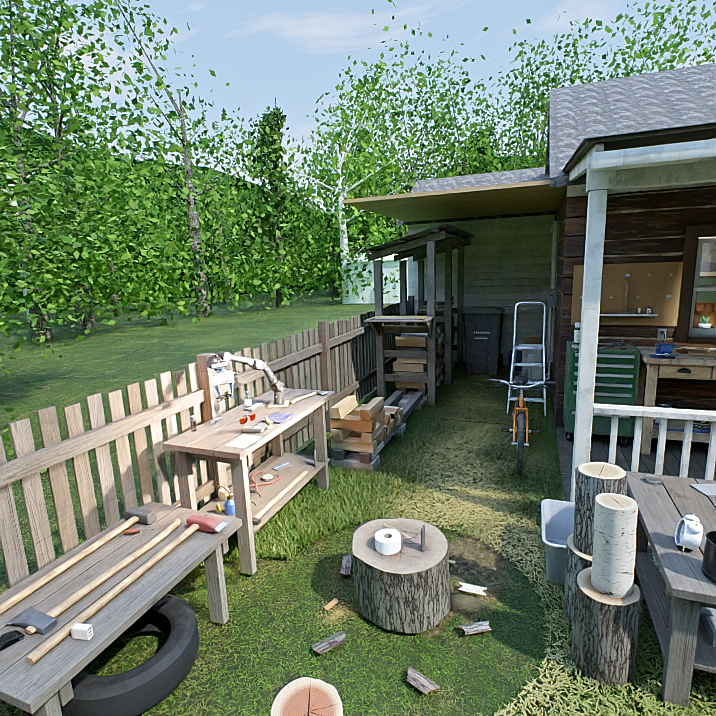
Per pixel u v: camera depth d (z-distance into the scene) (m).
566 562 2.273
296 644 2.236
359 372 6.014
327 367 4.848
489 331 7.153
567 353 4.525
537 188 4.756
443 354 6.893
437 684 1.995
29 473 2.033
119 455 2.524
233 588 2.649
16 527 2.027
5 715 1.928
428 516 3.328
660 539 1.991
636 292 4.399
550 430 4.782
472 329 7.240
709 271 8.248
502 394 6.095
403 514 3.310
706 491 2.363
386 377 5.976
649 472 3.822
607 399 4.250
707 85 5.294
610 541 1.837
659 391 4.518
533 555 2.794
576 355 4.241
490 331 7.147
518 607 2.420
